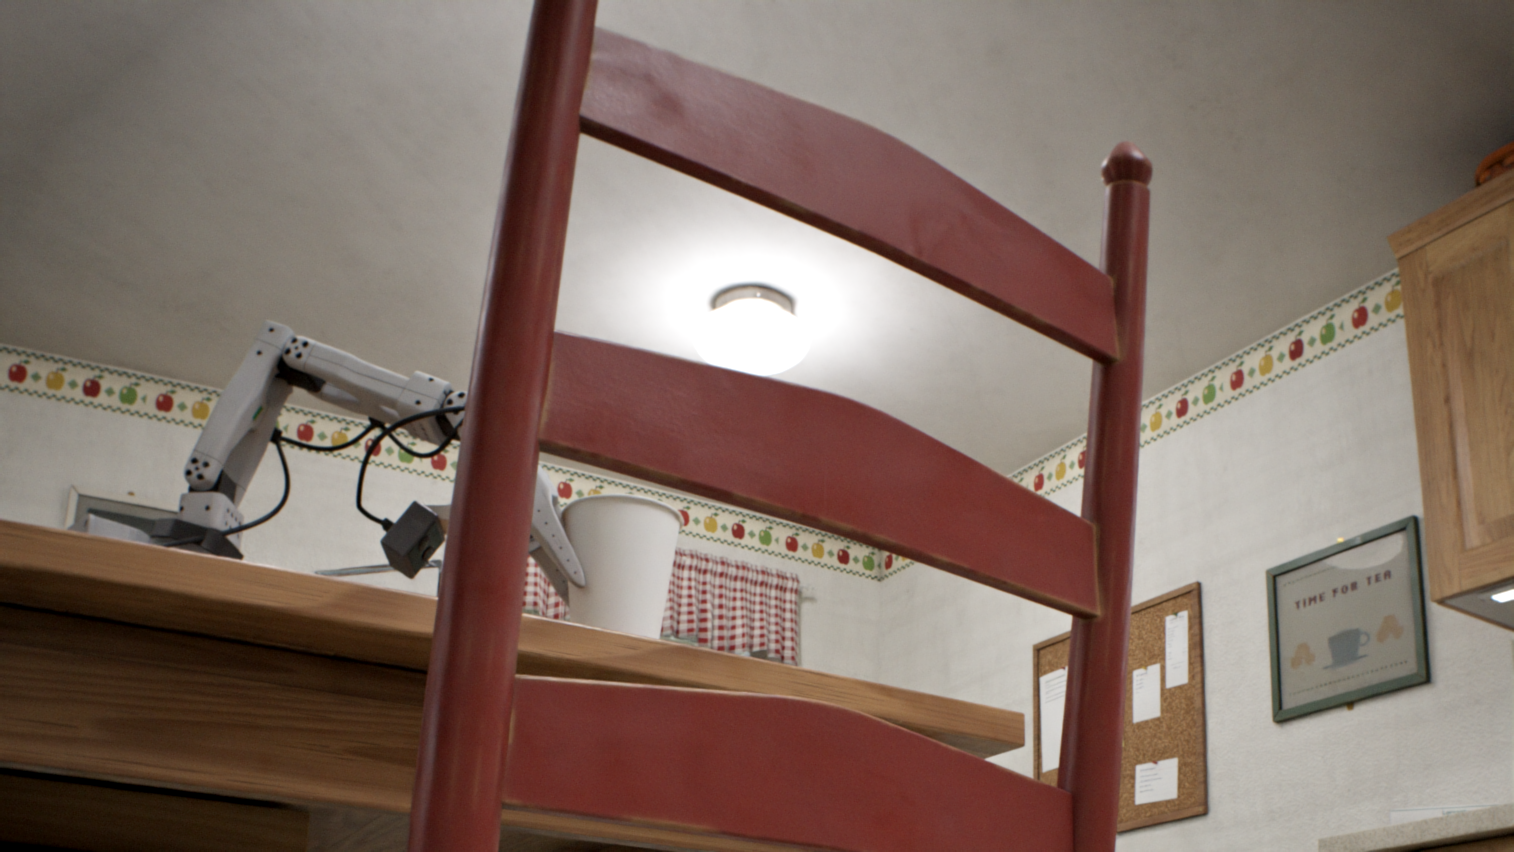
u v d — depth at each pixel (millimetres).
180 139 2821
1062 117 2749
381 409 1068
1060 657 4110
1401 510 3131
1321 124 2707
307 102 2722
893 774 663
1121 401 750
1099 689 735
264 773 910
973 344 3659
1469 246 2636
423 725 539
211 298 3455
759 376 626
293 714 925
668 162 598
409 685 967
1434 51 2464
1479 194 2600
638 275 3378
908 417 4077
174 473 3843
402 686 965
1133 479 750
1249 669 3491
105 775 863
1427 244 2730
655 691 593
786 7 2469
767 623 4656
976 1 2436
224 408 1030
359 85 2677
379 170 2956
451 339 3681
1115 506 744
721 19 2504
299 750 924
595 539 1030
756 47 2579
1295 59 2526
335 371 1036
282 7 2447
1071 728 738
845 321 3570
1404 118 2663
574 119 563
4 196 2981
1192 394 3756
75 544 797
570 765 566
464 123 2804
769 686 1022
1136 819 3769
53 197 2998
